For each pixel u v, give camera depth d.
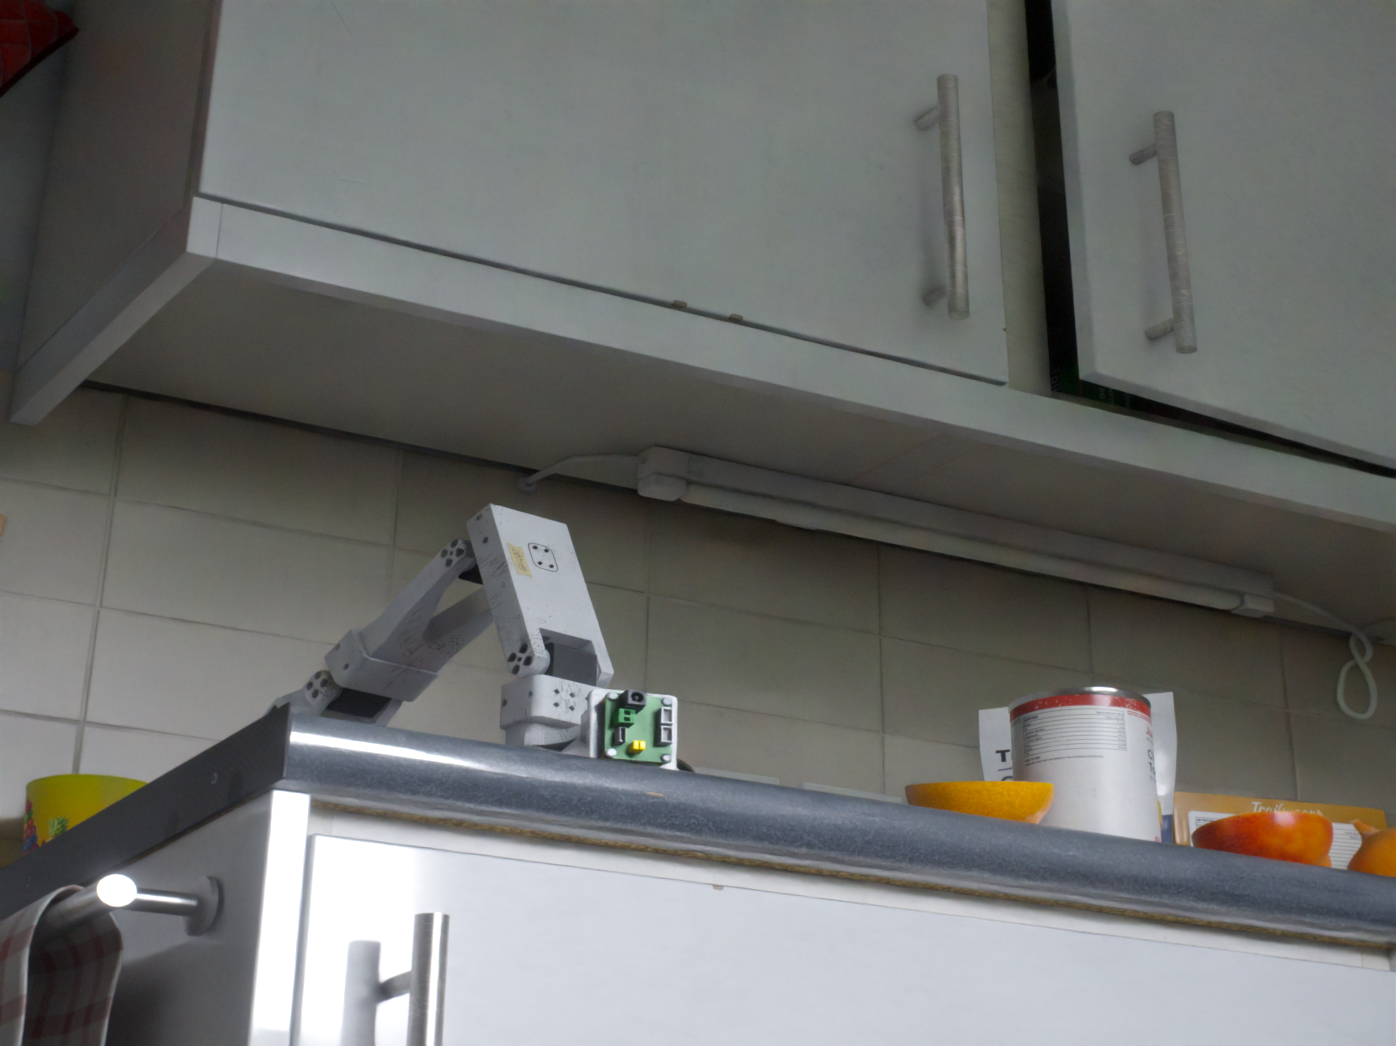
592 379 1.869
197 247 1.600
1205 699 2.277
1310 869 1.395
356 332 1.797
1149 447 1.921
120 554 1.839
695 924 1.219
